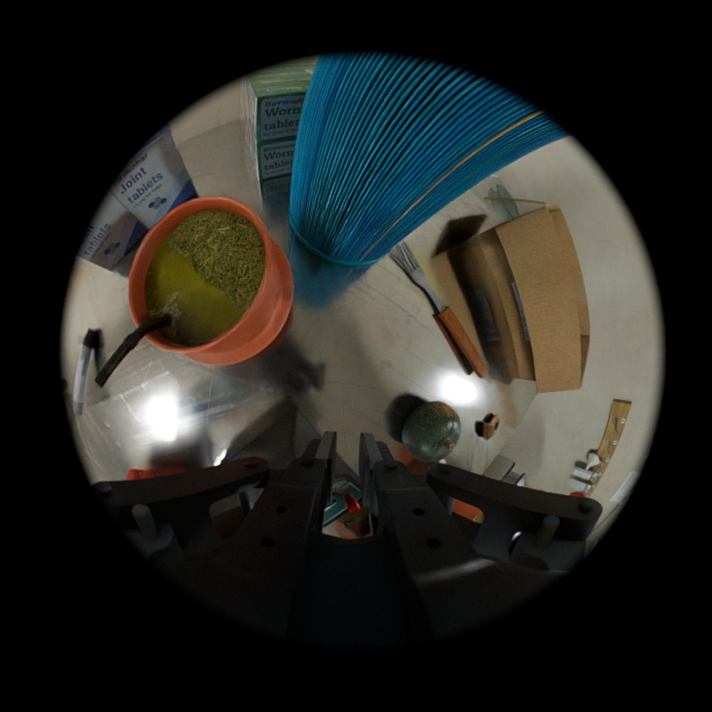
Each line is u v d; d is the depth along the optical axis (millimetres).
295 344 167
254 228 75
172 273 65
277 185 146
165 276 63
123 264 88
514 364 309
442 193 78
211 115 265
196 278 71
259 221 69
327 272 174
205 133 91
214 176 117
